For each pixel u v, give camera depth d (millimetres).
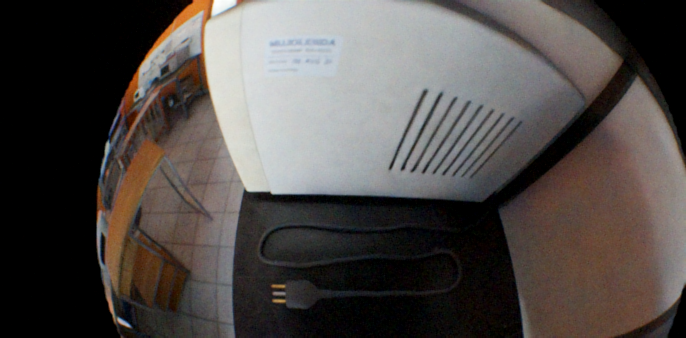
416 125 210
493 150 253
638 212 141
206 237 1432
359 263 300
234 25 69
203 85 1887
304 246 288
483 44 122
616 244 184
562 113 182
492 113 196
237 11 57
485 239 375
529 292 356
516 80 153
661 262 83
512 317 326
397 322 280
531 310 343
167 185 1410
